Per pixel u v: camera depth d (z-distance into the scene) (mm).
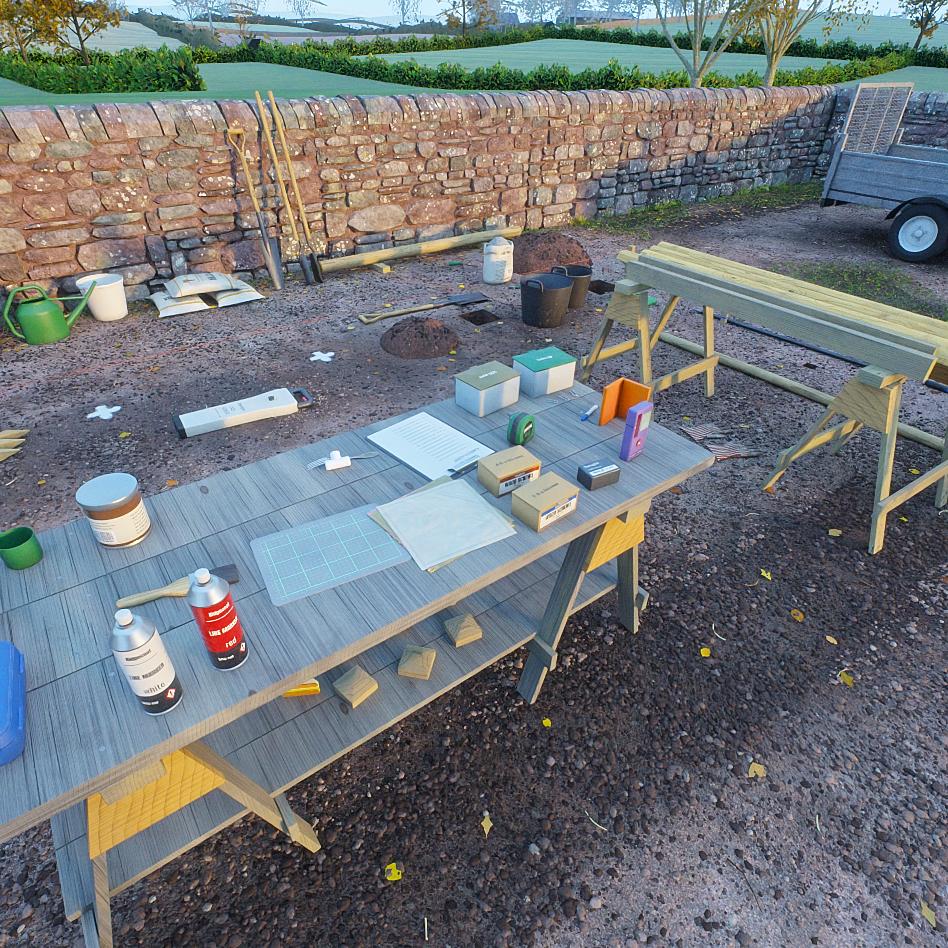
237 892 1435
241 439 3077
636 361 3932
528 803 1619
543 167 6434
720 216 7447
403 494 1473
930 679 1962
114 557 1275
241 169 4757
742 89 7832
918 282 5421
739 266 3110
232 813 1334
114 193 4327
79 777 893
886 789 1660
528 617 1810
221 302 4567
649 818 1592
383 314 4447
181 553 1289
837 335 2306
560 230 6723
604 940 1371
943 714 1859
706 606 2198
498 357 3932
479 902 1428
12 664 976
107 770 903
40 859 1484
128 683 1026
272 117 4703
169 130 4336
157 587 1208
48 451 2956
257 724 1510
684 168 7772
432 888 1450
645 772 1694
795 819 1596
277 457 1594
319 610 1167
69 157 4089
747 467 2951
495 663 1979
